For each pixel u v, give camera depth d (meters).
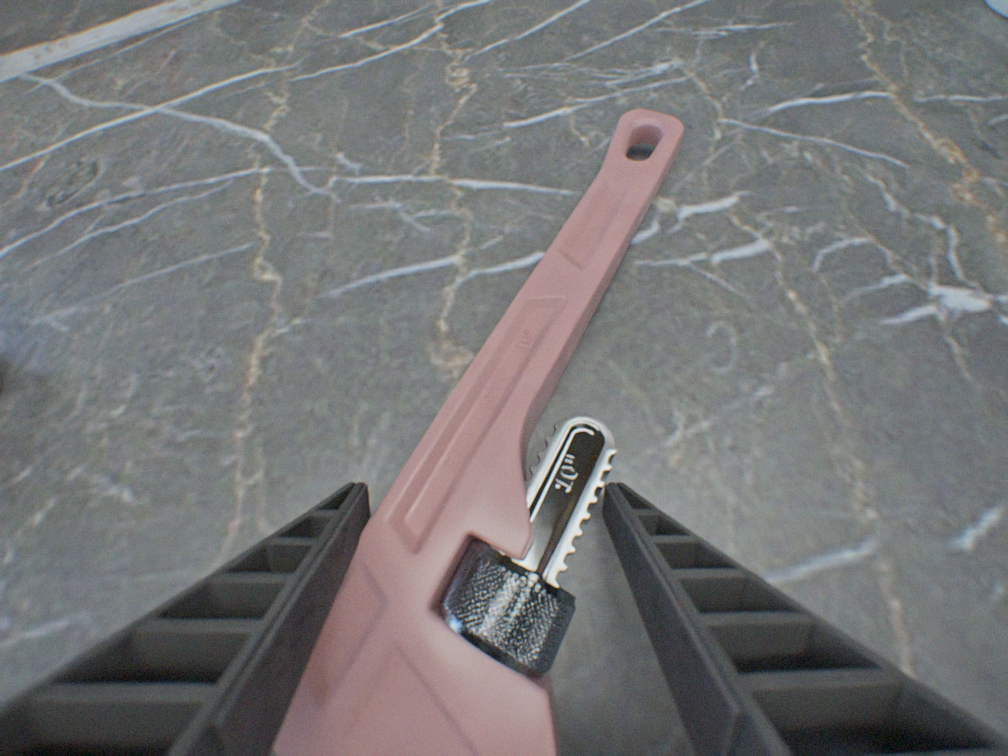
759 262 0.151
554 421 0.127
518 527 0.092
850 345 0.135
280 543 0.077
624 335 0.139
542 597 0.082
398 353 0.139
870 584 0.105
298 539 0.079
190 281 0.155
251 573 0.069
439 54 0.215
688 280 0.148
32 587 0.111
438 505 0.100
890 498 0.114
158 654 0.058
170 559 0.113
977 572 0.106
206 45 0.227
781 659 0.063
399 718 0.080
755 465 0.119
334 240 0.162
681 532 0.085
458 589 0.087
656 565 0.074
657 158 0.151
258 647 0.055
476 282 0.151
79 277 0.158
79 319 0.149
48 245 0.166
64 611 0.108
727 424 0.125
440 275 0.153
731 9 0.226
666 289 0.147
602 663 0.100
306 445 0.126
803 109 0.187
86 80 0.217
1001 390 0.127
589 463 0.101
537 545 0.095
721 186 0.168
